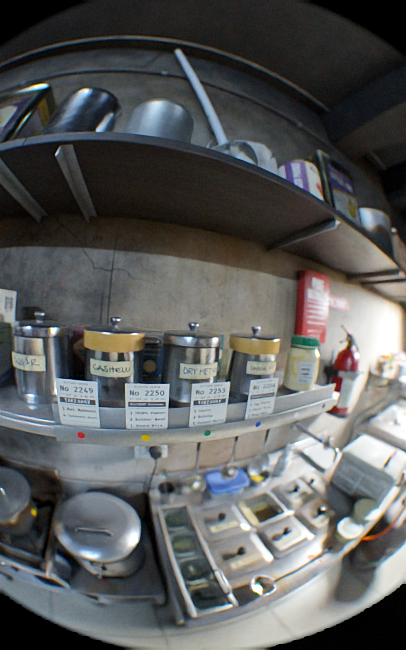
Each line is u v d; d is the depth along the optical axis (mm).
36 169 252
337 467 577
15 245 442
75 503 391
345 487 491
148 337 530
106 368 340
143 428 301
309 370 486
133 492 584
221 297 663
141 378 403
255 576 209
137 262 575
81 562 210
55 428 248
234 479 630
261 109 694
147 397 301
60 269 502
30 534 221
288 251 727
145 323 593
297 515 435
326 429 930
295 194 351
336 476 560
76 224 506
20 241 447
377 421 929
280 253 734
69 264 511
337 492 497
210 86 594
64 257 504
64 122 231
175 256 609
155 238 586
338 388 764
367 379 1060
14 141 159
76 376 475
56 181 314
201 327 647
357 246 517
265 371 446
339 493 487
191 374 386
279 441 802
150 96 517
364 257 587
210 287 650
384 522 324
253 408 365
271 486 632
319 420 892
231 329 681
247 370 449
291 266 754
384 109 338
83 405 269
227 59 535
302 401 415
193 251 626
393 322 1196
